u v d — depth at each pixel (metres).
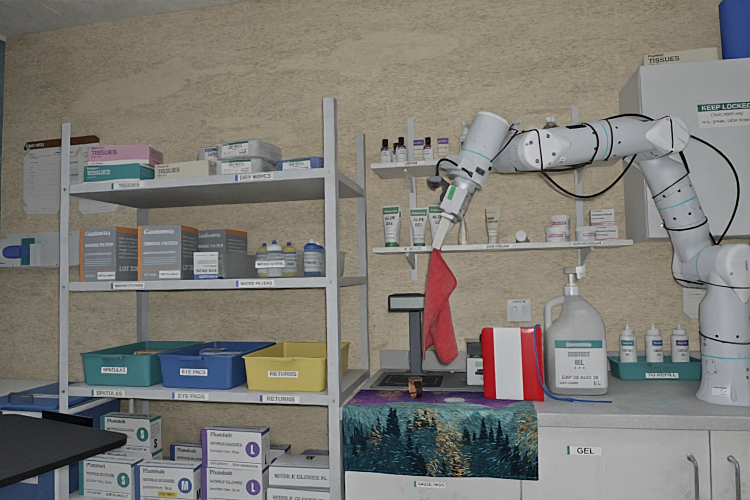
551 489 1.319
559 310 1.900
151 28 2.292
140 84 2.289
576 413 1.296
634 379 1.666
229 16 2.218
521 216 1.942
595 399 1.431
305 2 2.152
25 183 2.384
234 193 1.861
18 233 2.381
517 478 1.305
